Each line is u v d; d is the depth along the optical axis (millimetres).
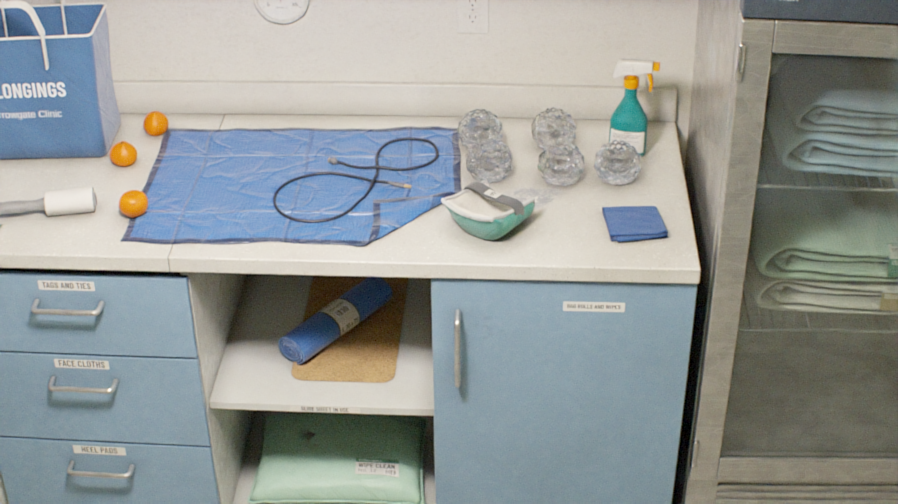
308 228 2799
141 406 2952
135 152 3012
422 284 3344
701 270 2888
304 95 3179
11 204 2827
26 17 3038
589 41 3087
